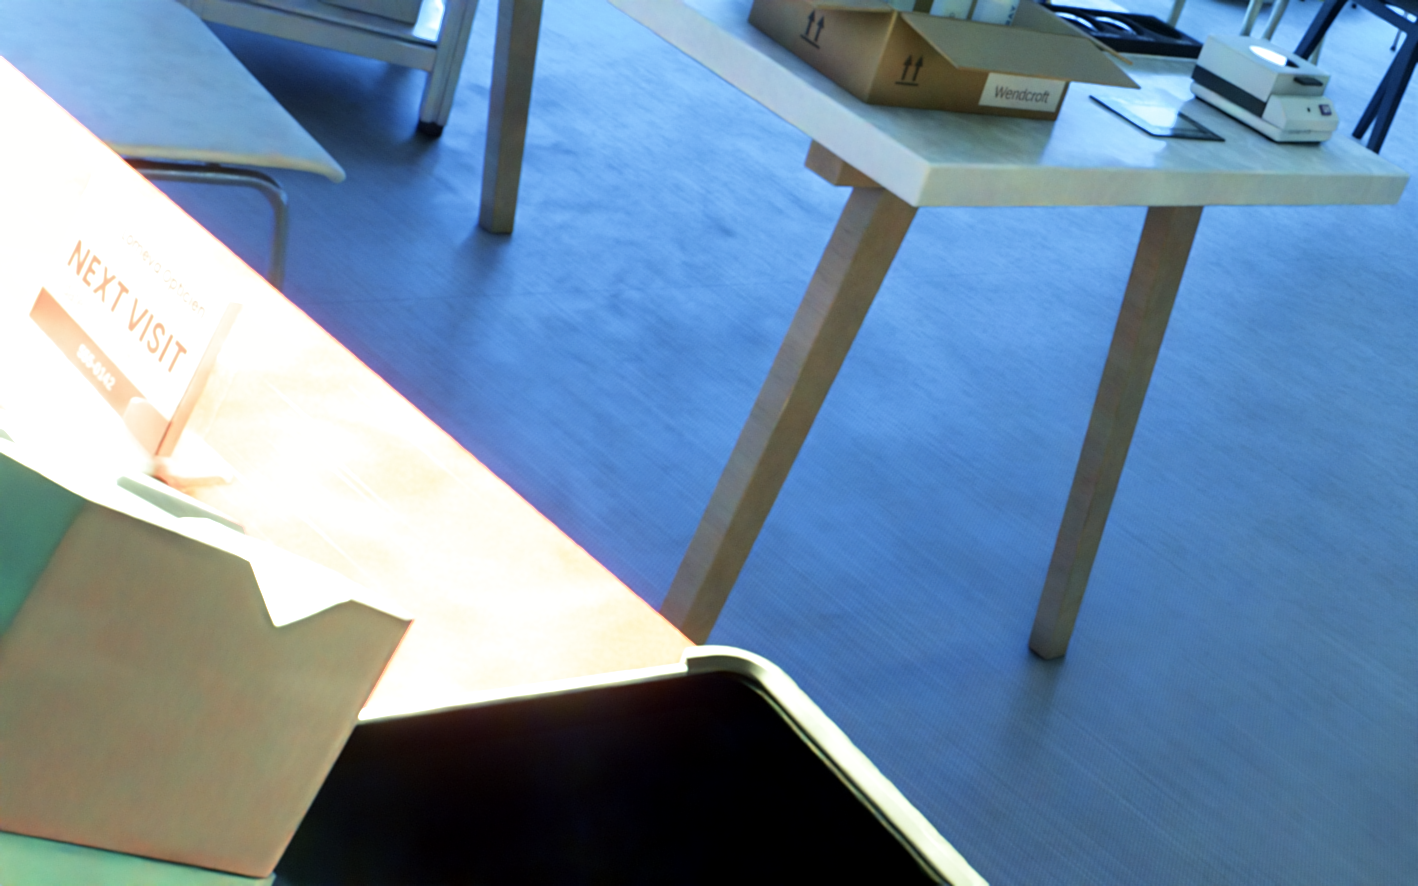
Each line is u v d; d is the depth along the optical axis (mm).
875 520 2791
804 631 2472
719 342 3093
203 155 1895
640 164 3609
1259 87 2231
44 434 72
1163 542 3087
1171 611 2898
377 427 700
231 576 63
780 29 1829
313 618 66
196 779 64
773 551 2610
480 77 3676
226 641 63
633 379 2877
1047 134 1917
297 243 2840
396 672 588
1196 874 2345
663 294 3166
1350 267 4809
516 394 2707
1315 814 2565
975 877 543
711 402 2908
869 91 1773
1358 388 4066
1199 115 2215
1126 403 2454
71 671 59
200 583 62
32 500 58
